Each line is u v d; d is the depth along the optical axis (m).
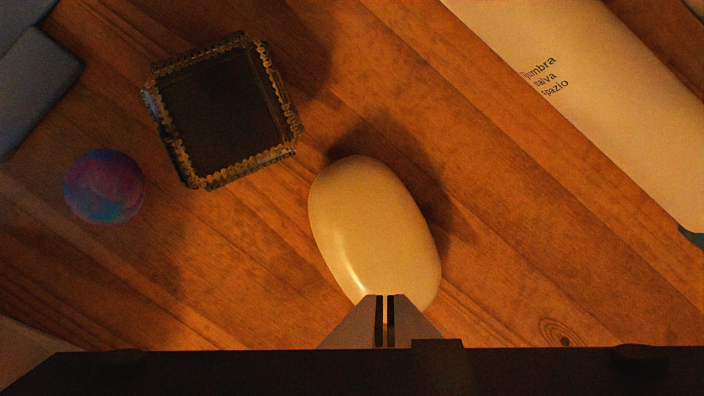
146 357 0.078
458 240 0.385
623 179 0.411
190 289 0.349
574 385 0.070
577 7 0.335
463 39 0.379
